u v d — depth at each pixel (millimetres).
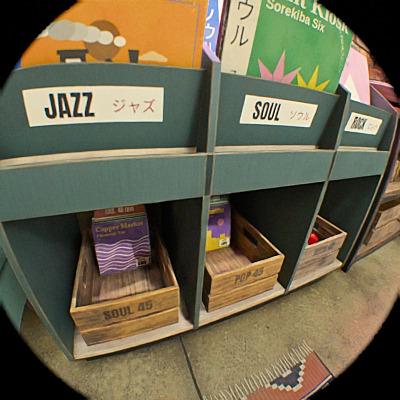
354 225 726
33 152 272
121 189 302
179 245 592
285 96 370
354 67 542
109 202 304
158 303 480
